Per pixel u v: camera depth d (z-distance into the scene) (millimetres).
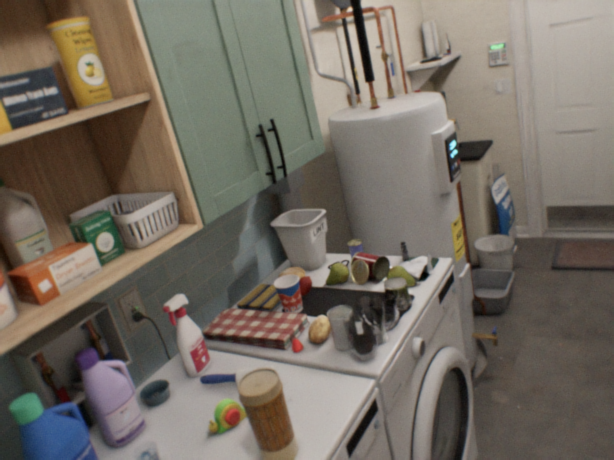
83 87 1256
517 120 3790
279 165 1758
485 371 2731
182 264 1830
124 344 1519
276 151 1744
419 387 1639
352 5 2175
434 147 2254
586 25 3415
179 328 1516
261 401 1084
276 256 2296
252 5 1649
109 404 1287
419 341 1570
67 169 1449
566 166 3843
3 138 1016
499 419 2422
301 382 1419
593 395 2424
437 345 1780
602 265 3428
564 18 3460
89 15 1320
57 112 1137
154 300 1725
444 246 2407
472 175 3572
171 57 1356
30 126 1062
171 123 1372
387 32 3287
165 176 1422
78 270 1200
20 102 1065
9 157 1313
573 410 2368
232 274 2052
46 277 1136
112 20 1287
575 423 2297
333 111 2716
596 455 2117
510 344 2915
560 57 3571
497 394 2576
